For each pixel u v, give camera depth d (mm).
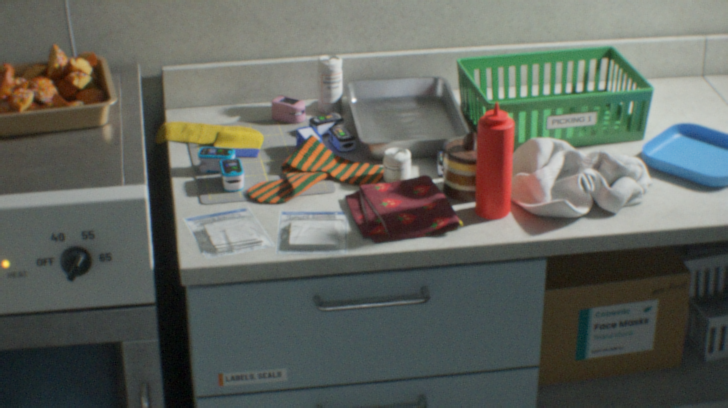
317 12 2756
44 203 2232
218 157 2523
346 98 2815
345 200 2457
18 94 2421
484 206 2392
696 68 2912
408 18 2790
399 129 2692
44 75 2553
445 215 2364
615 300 2642
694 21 2887
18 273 2274
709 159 2590
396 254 2314
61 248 2266
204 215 2410
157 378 2404
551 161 2474
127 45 2724
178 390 3084
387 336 2416
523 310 2436
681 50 2888
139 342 2368
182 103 2772
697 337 2825
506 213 2404
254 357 2394
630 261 2688
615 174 2441
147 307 2342
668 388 2685
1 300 2290
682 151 2618
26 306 2302
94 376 2660
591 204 2422
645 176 2485
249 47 2766
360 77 2807
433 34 2813
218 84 2767
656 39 2873
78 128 2457
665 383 2699
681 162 2579
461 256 2334
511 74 2854
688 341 2808
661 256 2703
